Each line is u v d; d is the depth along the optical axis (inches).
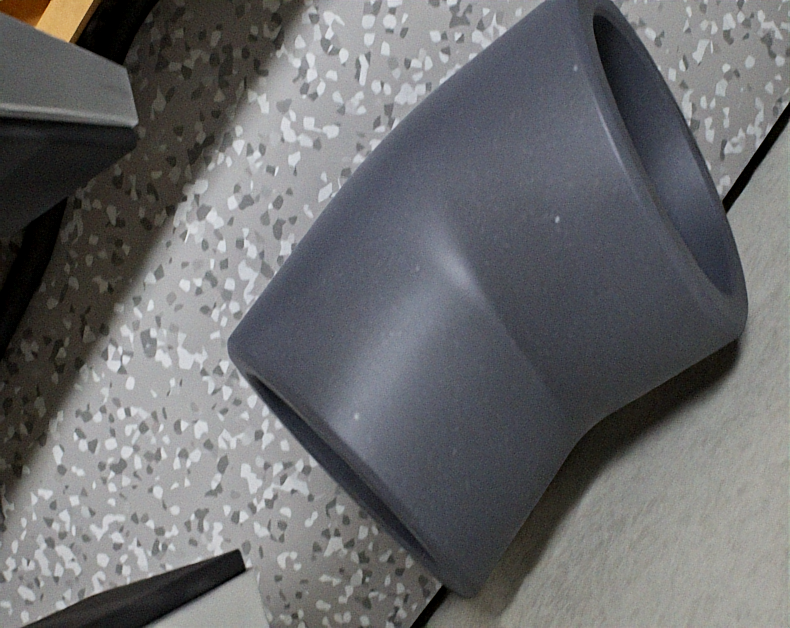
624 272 6.09
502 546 6.98
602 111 5.96
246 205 8.78
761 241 8.50
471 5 8.65
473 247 6.46
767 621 5.49
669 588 6.61
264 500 9.19
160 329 8.88
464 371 6.41
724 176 9.04
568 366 6.54
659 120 7.91
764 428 6.75
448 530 6.43
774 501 6.14
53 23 6.54
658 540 7.12
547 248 6.22
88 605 3.42
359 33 8.62
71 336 8.83
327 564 9.32
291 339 6.58
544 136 6.17
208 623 3.21
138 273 8.79
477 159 6.47
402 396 6.32
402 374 6.34
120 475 9.06
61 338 8.83
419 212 6.66
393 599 9.42
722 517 6.57
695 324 6.28
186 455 9.07
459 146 6.60
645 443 8.23
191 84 8.58
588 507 8.44
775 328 7.42
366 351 6.39
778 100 8.97
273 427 9.09
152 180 8.68
